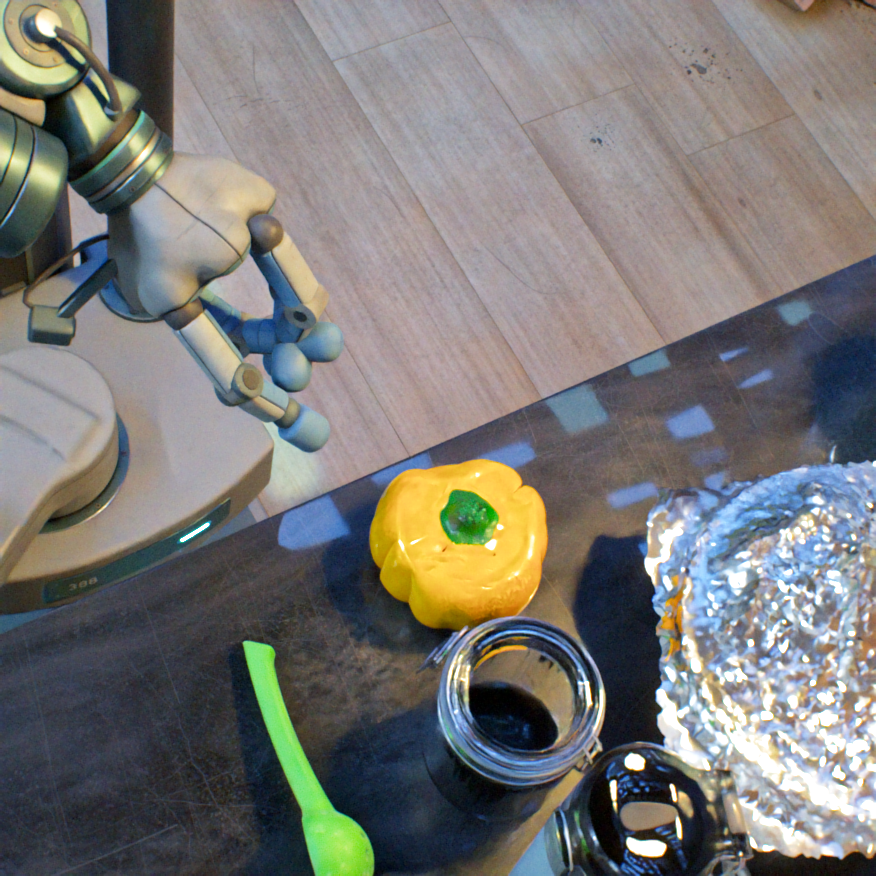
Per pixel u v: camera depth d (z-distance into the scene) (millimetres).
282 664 1115
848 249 2449
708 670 1052
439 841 1075
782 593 1060
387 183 2386
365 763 1092
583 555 1184
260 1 2507
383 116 2440
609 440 1230
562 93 2508
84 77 940
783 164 2506
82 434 1459
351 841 1009
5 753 1062
